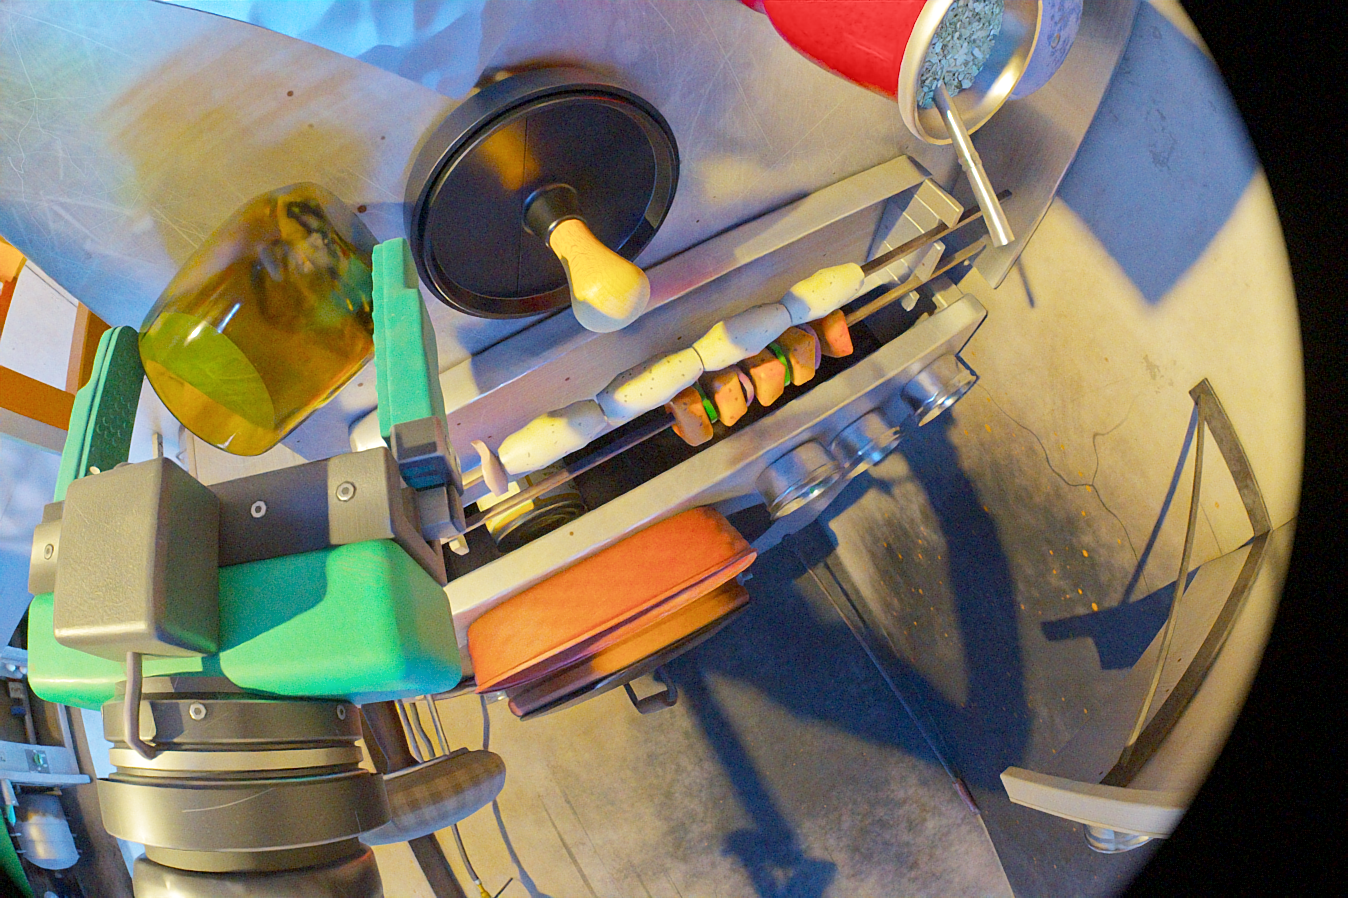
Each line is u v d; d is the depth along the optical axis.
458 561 0.640
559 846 1.050
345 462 0.110
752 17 0.210
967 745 0.865
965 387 0.514
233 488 0.107
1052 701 0.549
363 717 1.182
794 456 0.475
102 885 1.019
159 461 0.086
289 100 0.162
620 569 0.439
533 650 0.424
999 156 0.354
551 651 0.416
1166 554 0.313
